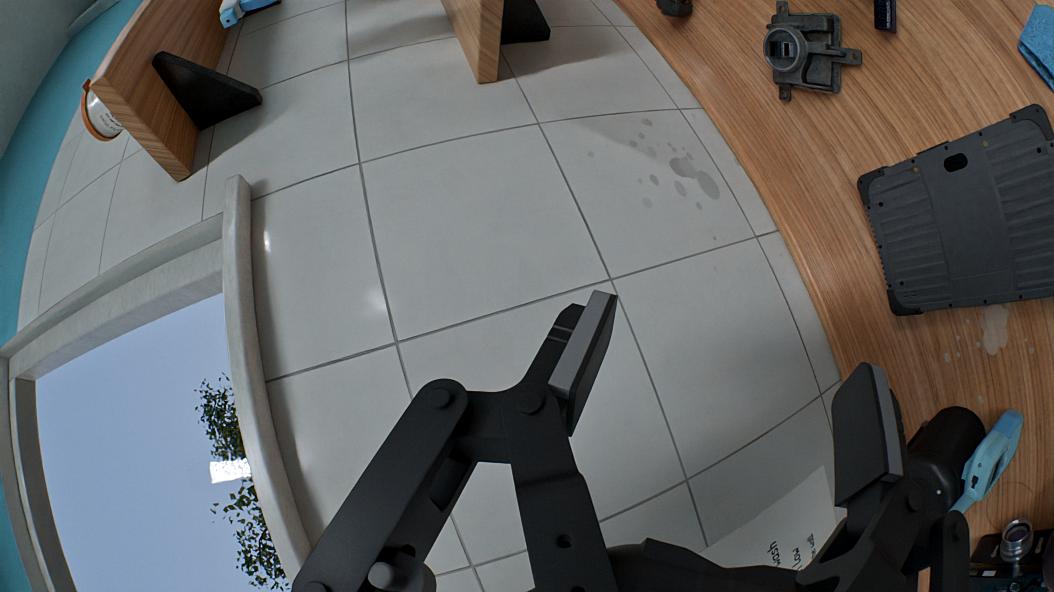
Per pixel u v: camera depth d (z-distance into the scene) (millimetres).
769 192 389
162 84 251
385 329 309
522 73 419
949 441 193
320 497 260
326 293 312
